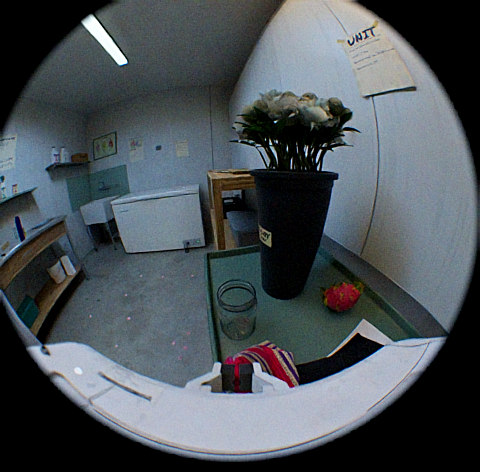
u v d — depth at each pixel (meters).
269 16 0.449
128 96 1.664
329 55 0.263
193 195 1.862
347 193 0.435
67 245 1.341
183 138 2.237
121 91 1.419
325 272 0.428
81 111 1.314
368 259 0.350
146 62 0.984
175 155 2.302
